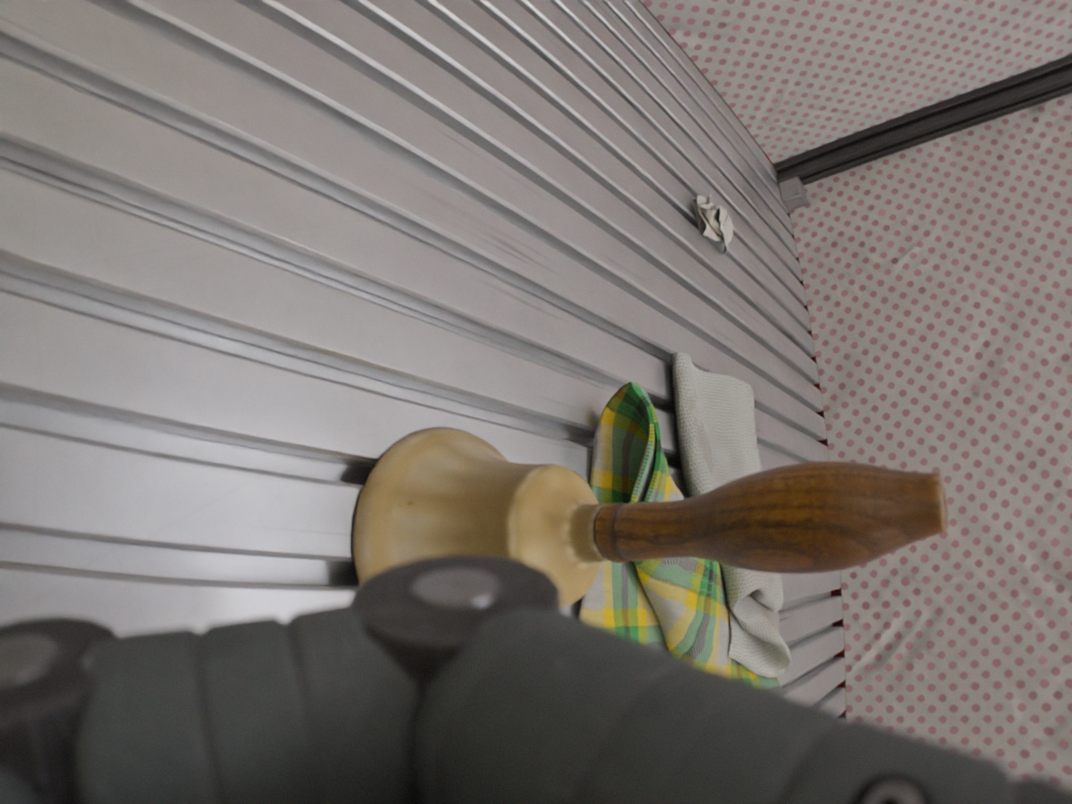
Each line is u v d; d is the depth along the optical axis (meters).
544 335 0.279
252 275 0.174
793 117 0.633
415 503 0.184
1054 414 0.471
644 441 0.299
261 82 0.196
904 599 0.534
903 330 0.595
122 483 0.134
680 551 0.146
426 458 0.197
